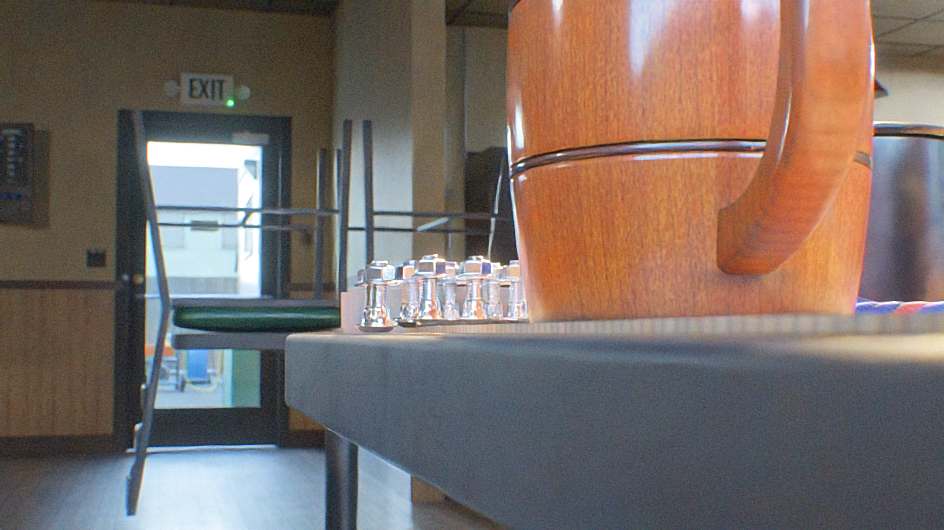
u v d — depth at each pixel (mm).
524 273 314
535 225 301
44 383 7241
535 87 298
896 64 8946
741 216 259
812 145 234
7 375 7187
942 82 9045
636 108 278
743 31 274
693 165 274
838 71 230
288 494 5430
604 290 285
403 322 411
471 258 404
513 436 186
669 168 275
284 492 5498
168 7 7551
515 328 285
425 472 246
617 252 282
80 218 7345
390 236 5716
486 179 5643
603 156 283
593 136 283
